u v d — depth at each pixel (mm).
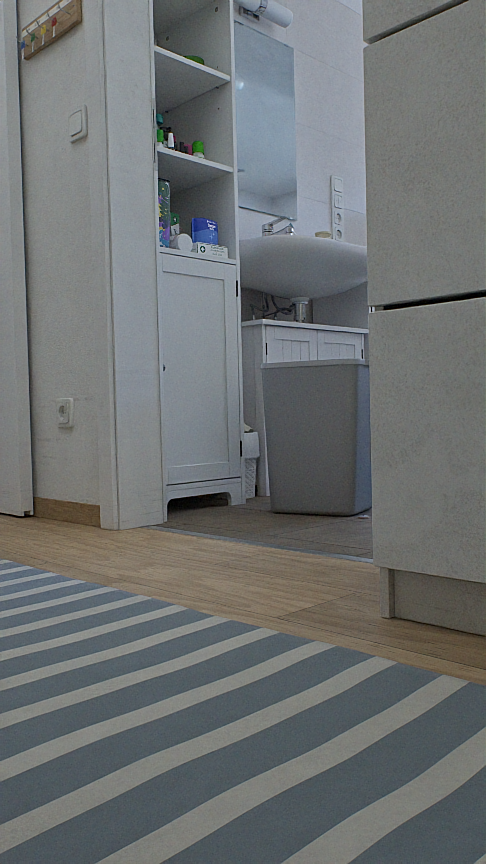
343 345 2838
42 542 1729
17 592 1222
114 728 685
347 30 3317
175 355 2159
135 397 1911
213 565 1425
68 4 1923
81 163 1939
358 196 3381
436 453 953
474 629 958
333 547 1578
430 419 957
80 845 501
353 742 645
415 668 822
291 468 2066
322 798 553
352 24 3342
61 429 2062
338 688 769
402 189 973
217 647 913
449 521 944
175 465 2161
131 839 506
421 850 486
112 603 1136
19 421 2129
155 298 1955
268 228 2838
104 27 1842
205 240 2275
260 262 2499
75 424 2010
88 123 1882
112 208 1859
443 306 937
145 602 1137
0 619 1062
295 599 1155
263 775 590
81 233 1952
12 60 2108
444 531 949
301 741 649
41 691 782
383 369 1005
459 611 972
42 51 2053
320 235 3112
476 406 911
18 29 2141
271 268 2511
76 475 2017
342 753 625
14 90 2112
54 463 2096
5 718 714
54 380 2078
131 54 1897
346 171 3318
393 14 972
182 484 2175
